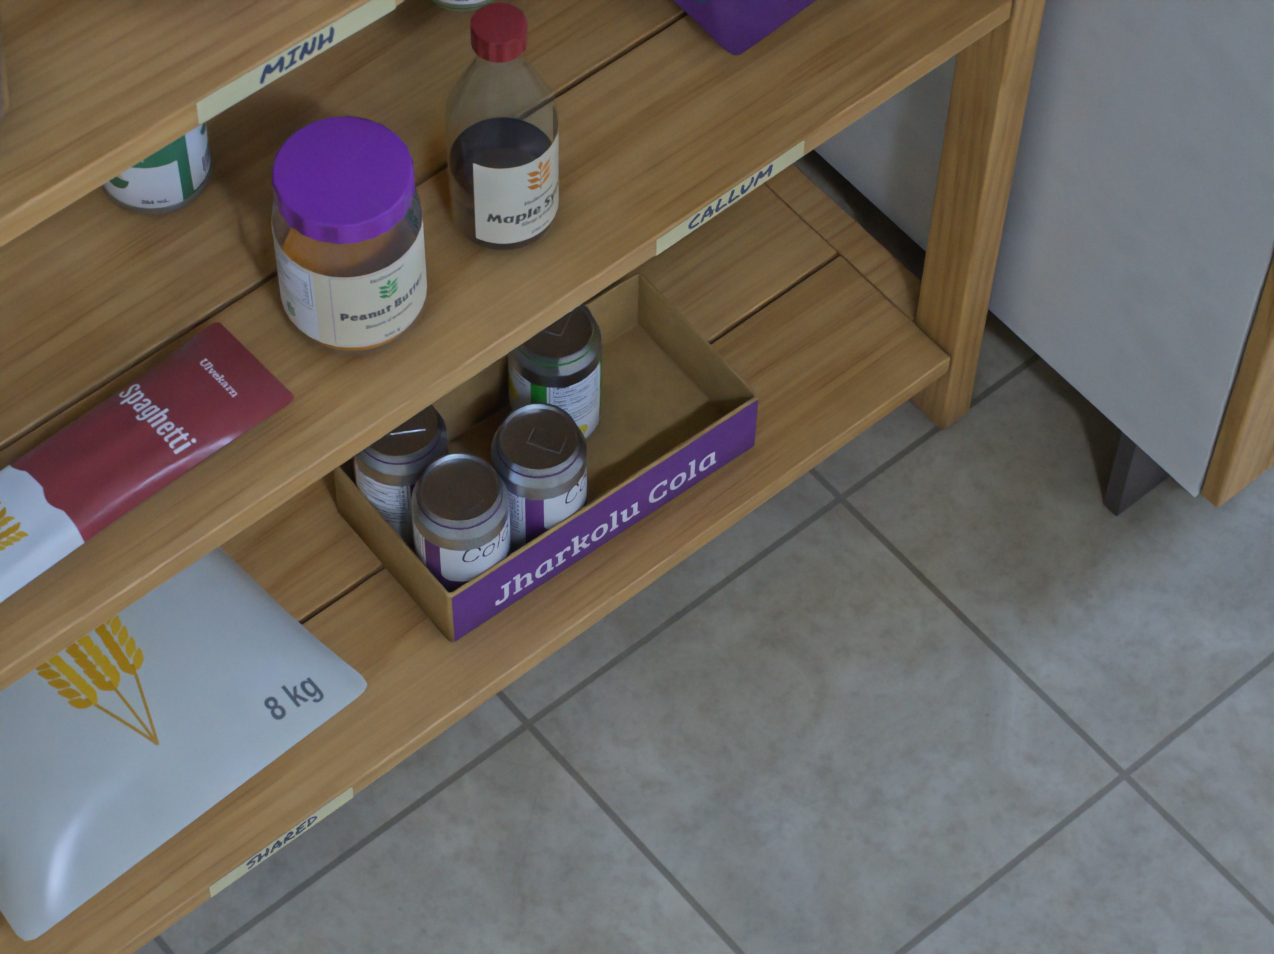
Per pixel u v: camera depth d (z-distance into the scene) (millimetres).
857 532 2436
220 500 1854
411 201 1831
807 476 2463
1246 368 2191
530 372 2259
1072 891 2279
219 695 2130
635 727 2344
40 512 1814
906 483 2461
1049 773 2329
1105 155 2179
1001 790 2321
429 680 2249
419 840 2293
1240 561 2427
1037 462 2472
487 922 2260
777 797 2315
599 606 2283
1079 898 2276
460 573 2218
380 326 1885
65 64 1561
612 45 2040
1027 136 2245
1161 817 2311
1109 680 2371
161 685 2118
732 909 2268
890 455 2474
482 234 1934
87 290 1932
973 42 2135
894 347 2406
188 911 2168
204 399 1862
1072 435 2486
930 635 2389
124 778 2101
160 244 1951
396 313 1884
